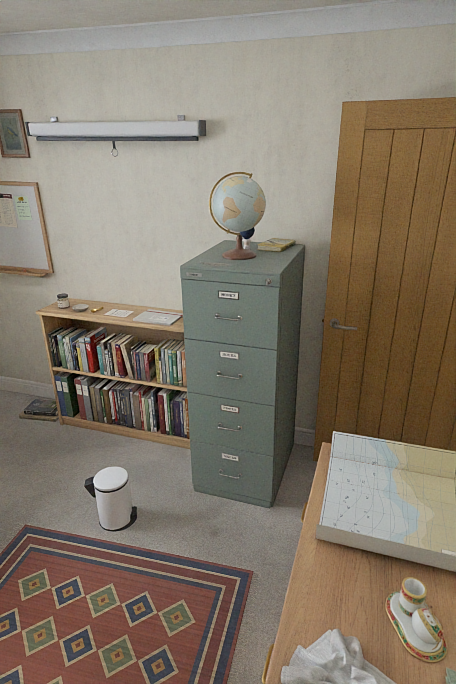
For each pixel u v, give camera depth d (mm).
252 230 2342
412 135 2017
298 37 2143
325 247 2475
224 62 2279
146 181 2647
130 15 2117
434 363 2389
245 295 2035
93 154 2684
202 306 2125
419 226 2151
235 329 2118
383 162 2088
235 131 2388
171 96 2420
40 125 2625
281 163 2378
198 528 2369
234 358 2179
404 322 2347
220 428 2331
